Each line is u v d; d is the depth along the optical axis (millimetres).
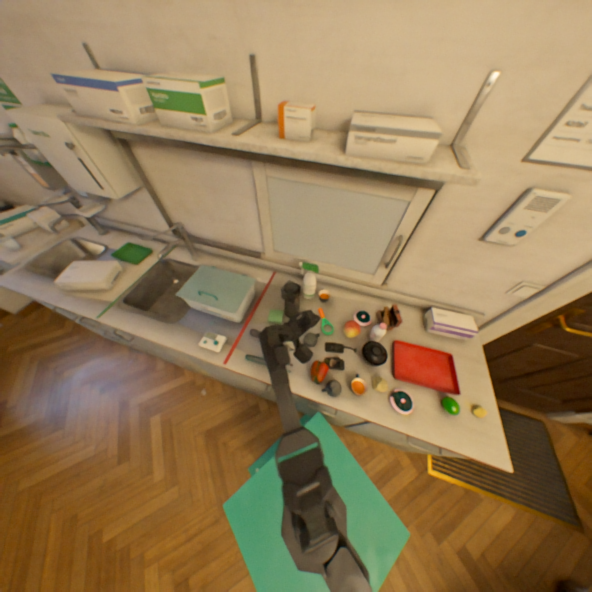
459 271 851
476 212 664
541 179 554
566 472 1364
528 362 1171
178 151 830
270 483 669
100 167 858
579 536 1188
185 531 1160
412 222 730
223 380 1425
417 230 772
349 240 884
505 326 985
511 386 1421
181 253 1276
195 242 1253
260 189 819
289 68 541
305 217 864
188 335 939
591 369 1051
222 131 579
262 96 606
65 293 1065
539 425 1525
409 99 517
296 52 515
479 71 451
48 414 1487
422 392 815
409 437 825
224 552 1117
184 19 532
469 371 871
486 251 752
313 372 794
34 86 809
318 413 796
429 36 436
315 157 504
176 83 504
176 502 1230
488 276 827
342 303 1073
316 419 783
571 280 711
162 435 1428
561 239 648
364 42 469
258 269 1208
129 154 893
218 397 1585
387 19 436
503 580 1084
